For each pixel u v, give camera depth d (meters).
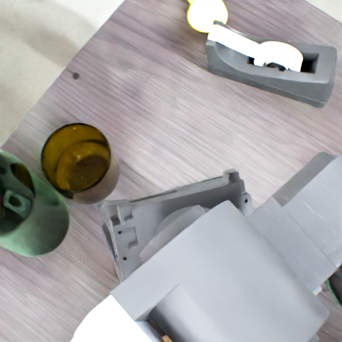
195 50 0.695
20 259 0.632
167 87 0.683
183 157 0.656
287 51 0.619
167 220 0.364
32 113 0.683
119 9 0.718
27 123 0.680
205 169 0.651
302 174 0.299
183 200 0.369
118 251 0.371
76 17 1.455
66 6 1.467
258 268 0.211
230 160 0.652
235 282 0.207
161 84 0.684
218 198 0.376
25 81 1.410
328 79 0.605
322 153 0.303
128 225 0.363
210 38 0.626
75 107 0.682
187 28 0.704
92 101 0.683
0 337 0.607
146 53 0.697
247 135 0.660
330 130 0.656
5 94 1.403
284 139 0.656
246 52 0.636
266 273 0.211
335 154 0.647
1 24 1.465
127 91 0.684
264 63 0.653
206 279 0.207
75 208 0.646
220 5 0.685
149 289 0.207
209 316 0.203
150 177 0.652
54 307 0.615
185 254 0.210
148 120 0.672
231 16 0.706
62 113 0.681
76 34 1.440
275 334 0.200
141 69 0.691
